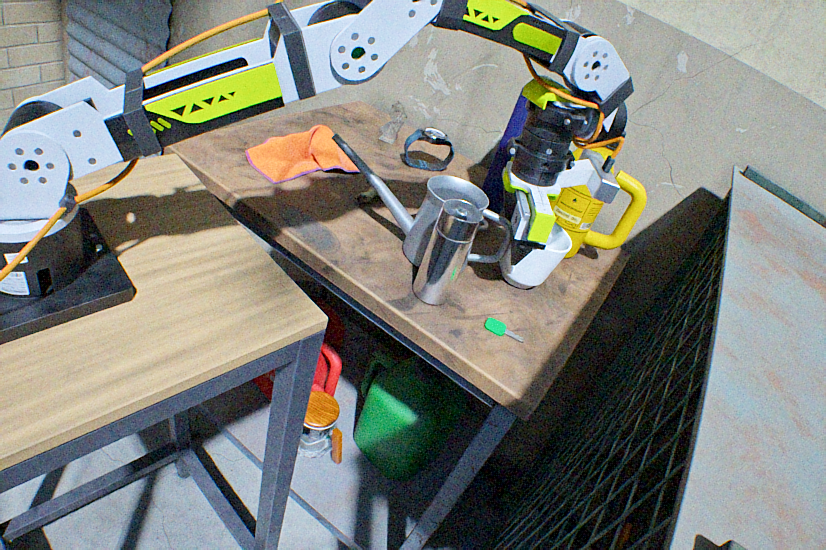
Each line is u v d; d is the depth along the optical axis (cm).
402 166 86.4
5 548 73.2
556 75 84.9
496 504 128.7
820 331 35.4
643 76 77.0
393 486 101.8
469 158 101.0
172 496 104.8
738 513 18.8
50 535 88.0
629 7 73.6
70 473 99.5
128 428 37.0
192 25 129.8
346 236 65.7
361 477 101.3
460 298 62.8
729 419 23.5
